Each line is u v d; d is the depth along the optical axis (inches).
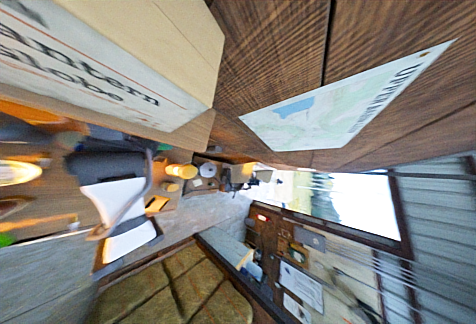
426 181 60.64
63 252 29.71
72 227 13.47
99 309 28.05
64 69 2.45
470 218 50.61
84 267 32.47
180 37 2.73
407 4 3.44
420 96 6.64
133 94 3.17
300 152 22.63
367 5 3.54
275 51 5.09
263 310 31.65
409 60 4.86
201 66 3.26
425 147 13.81
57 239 28.98
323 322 66.66
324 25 4.09
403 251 57.36
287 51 5.04
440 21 3.71
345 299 64.20
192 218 62.60
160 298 31.72
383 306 56.22
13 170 10.87
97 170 5.39
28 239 11.56
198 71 3.17
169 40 2.51
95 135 6.03
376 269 60.78
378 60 5.01
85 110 4.25
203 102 3.36
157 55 2.31
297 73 6.02
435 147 13.50
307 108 8.75
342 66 5.43
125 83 2.75
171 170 20.62
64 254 29.83
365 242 65.90
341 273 67.01
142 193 6.72
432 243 54.42
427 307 51.05
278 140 16.76
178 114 4.20
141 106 3.80
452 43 4.20
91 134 5.91
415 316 50.63
